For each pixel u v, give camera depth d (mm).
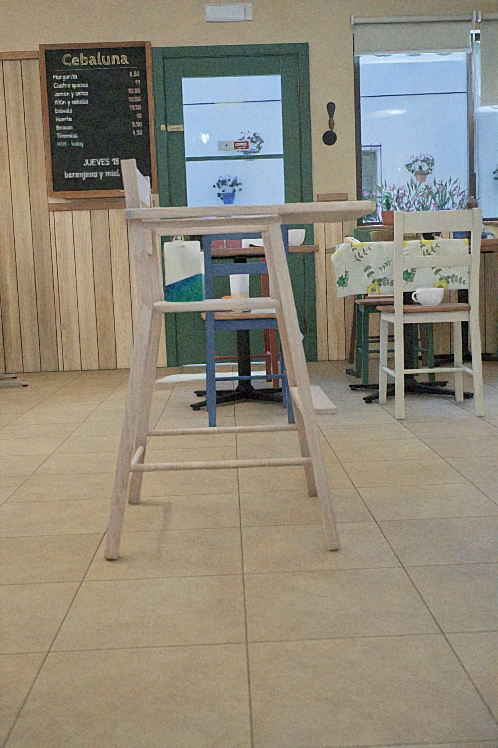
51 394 4741
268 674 1331
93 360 5934
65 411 4102
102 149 5762
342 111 5790
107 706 1250
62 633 1516
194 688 1295
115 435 3422
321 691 1271
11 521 2241
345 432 3303
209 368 3514
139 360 1903
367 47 5729
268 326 3544
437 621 1507
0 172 5775
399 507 2236
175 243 2072
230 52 5715
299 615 1556
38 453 3119
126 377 5426
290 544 1965
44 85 5696
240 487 2509
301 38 5729
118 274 5872
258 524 2132
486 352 6002
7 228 5817
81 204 5795
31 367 5928
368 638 1448
